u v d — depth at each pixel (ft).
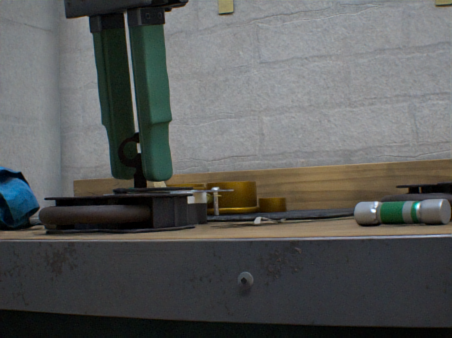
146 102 1.633
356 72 3.539
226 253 1.225
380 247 1.113
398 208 1.376
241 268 1.213
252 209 2.435
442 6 3.360
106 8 1.622
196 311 1.248
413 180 3.345
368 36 3.515
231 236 1.240
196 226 1.844
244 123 3.792
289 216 2.095
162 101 1.653
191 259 1.253
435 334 1.225
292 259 1.174
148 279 1.290
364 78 3.522
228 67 3.837
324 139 3.605
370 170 3.434
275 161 3.715
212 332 1.409
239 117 3.805
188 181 3.852
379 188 3.414
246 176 3.709
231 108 3.825
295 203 3.594
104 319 1.518
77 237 1.393
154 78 1.634
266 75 3.743
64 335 1.563
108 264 1.327
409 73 3.426
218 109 3.858
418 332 1.238
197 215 2.044
